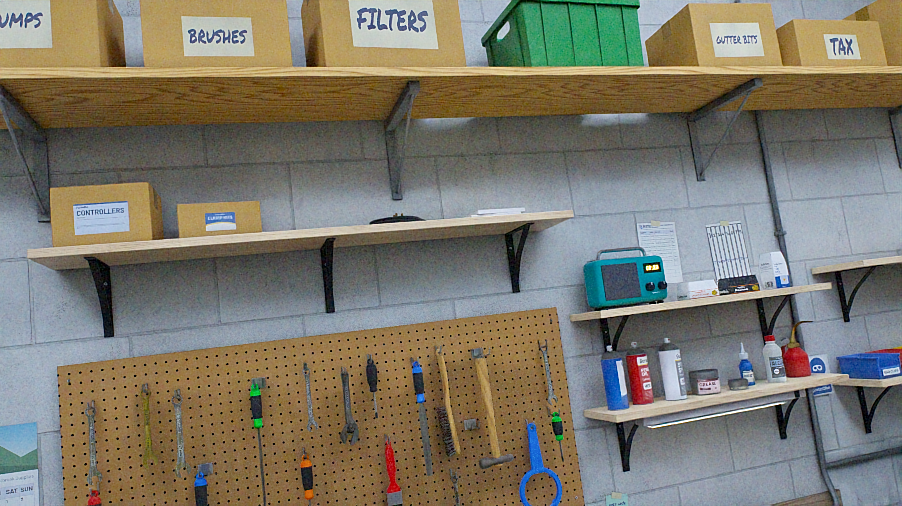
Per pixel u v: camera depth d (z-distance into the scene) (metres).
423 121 2.092
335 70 1.648
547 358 2.025
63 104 1.610
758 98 2.277
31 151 1.765
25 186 1.749
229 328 1.839
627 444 2.076
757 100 2.299
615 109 2.199
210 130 1.904
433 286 2.021
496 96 1.933
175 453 1.733
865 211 2.547
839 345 2.417
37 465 1.662
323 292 1.925
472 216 1.866
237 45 1.618
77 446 1.673
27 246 1.729
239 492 1.762
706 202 2.347
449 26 1.786
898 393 2.461
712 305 2.290
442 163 2.089
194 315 1.818
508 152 2.159
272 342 1.842
